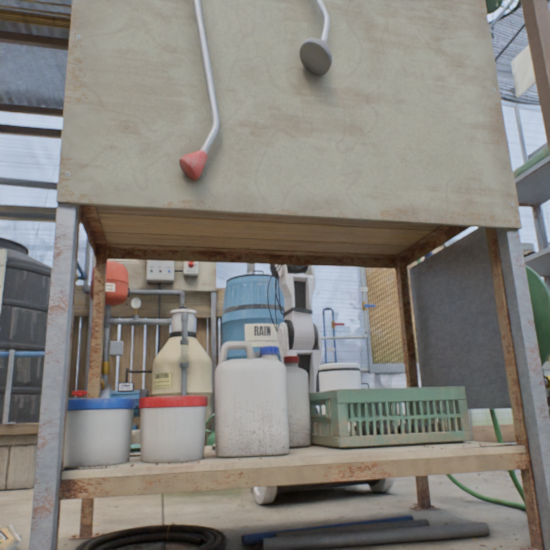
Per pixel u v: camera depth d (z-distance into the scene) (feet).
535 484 3.756
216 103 3.659
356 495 6.417
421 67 4.314
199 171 3.457
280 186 3.724
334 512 5.393
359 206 3.832
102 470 3.179
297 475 3.440
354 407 5.124
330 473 3.494
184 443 3.476
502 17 13.898
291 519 5.115
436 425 4.264
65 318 3.190
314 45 3.791
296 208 3.708
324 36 3.955
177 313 11.323
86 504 4.682
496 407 4.518
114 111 3.577
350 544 3.979
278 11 4.122
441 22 4.497
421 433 4.205
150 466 3.249
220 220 4.818
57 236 3.307
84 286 12.109
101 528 4.998
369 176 3.920
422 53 4.356
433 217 3.958
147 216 4.662
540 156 8.470
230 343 4.005
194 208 3.529
